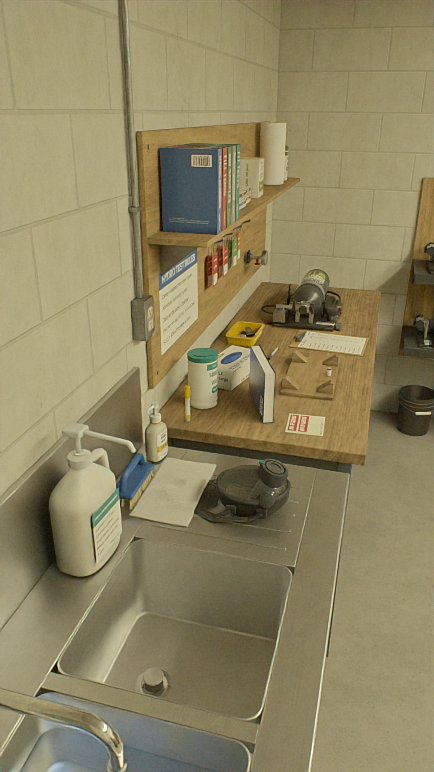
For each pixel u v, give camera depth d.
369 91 3.237
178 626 1.505
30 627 1.197
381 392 3.930
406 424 3.668
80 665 1.226
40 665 1.116
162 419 1.962
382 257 3.576
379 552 2.710
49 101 1.174
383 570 2.604
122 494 1.539
